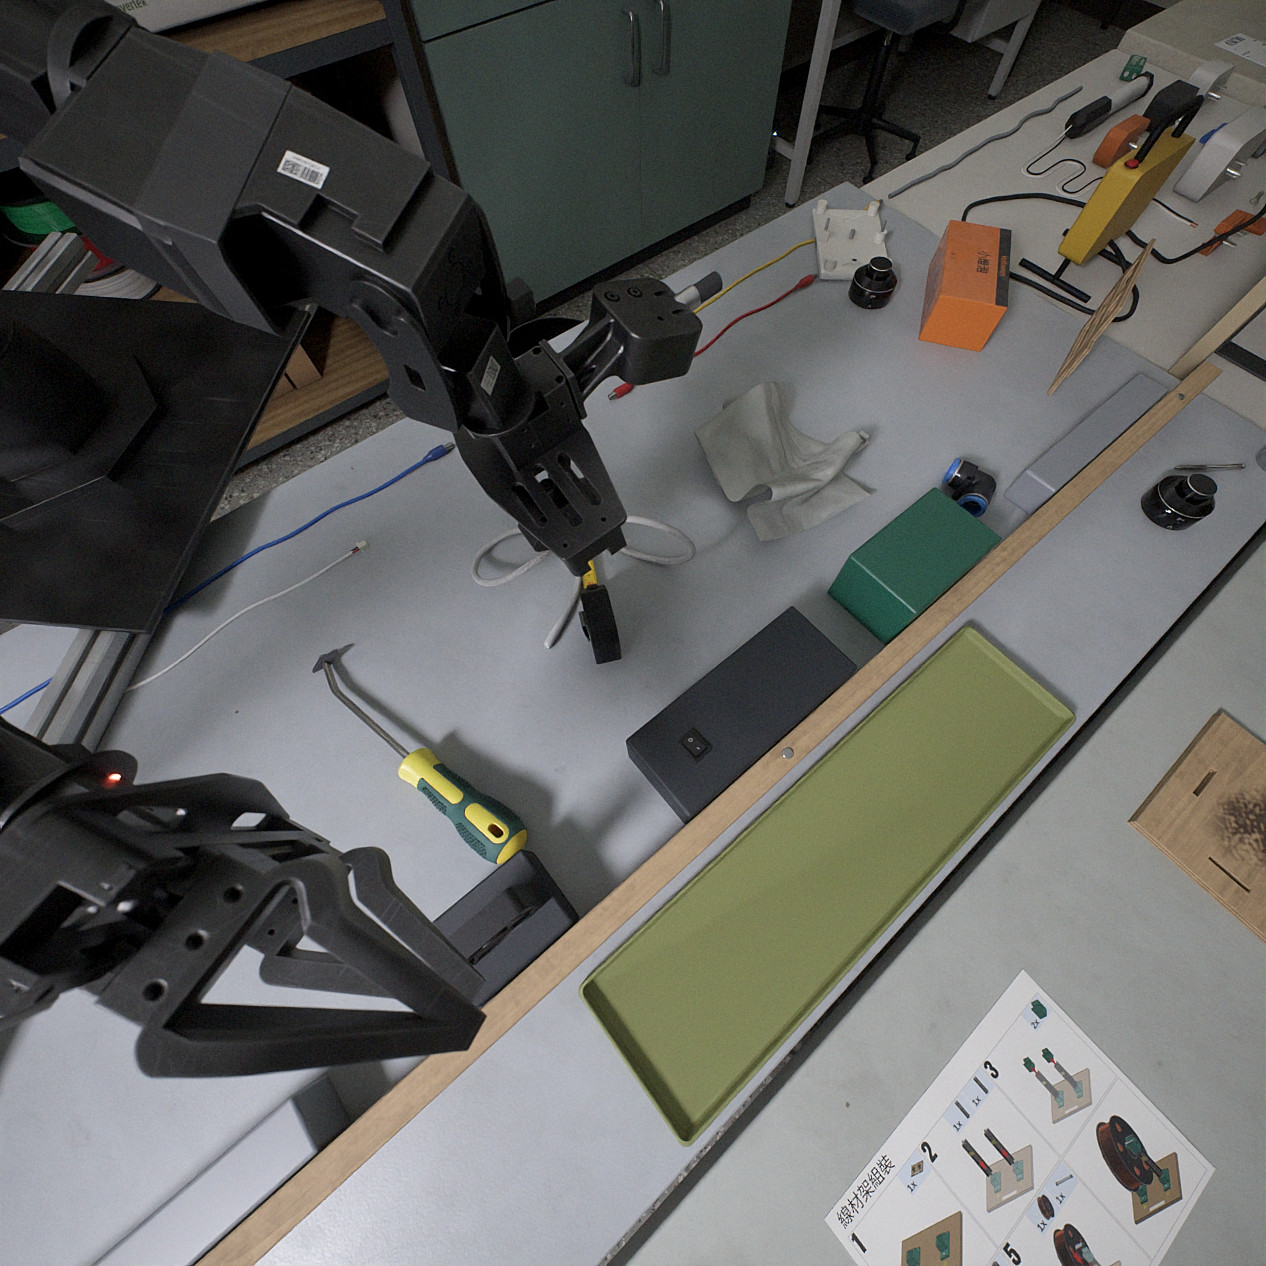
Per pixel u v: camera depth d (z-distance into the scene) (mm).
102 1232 302
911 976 355
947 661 440
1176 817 388
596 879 376
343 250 168
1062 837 390
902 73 2415
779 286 627
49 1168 312
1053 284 663
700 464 522
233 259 180
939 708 424
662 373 275
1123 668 442
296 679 432
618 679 434
